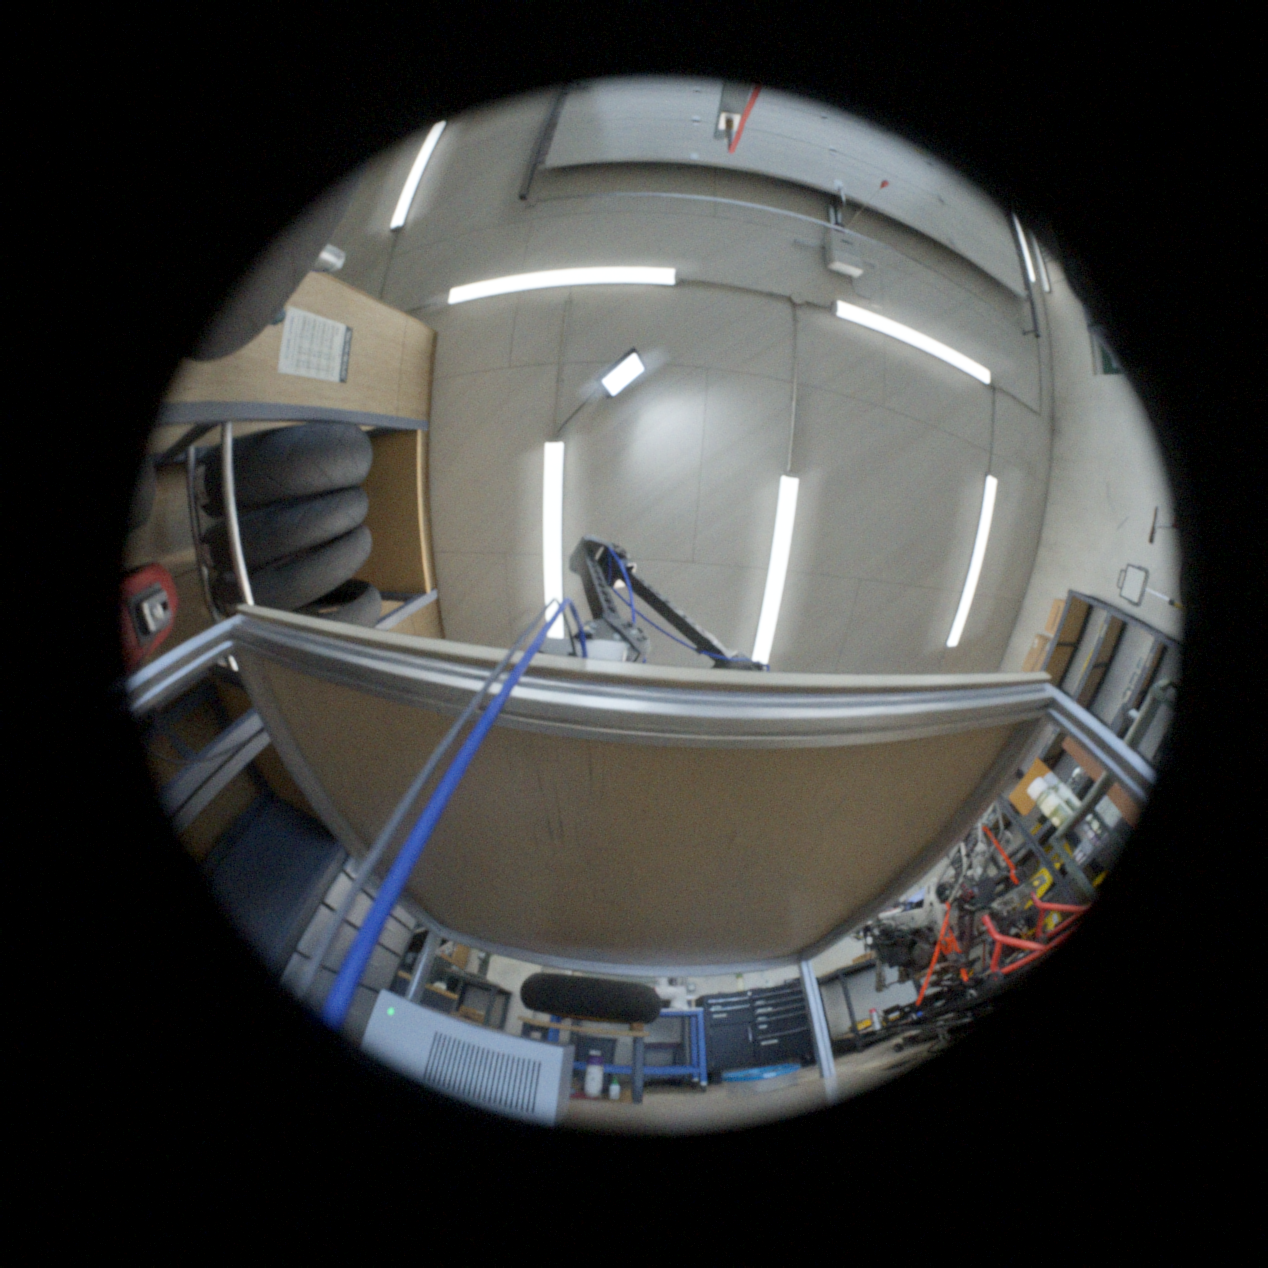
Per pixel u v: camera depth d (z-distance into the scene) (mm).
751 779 365
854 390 1680
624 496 1977
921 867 474
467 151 850
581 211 1245
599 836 413
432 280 1376
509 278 1397
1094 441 1089
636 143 883
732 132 274
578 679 316
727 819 395
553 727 289
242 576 437
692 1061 1037
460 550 2095
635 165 1070
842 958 2029
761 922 576
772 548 2072
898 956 1070
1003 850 967
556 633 2241
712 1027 1348
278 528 499
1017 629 2198
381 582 1218
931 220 910
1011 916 691
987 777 395
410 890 611
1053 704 292
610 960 734
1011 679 327
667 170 1091
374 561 1184
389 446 1015
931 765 375
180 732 361
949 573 2089
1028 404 1496
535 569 2141
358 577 1210
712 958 718
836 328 1531
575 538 2070
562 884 485
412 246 1223
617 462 1905
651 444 1866
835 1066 699
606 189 1168
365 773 402
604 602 577
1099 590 1251
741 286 1455
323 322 720
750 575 2138
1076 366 1003
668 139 863
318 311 665
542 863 456
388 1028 191
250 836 499
